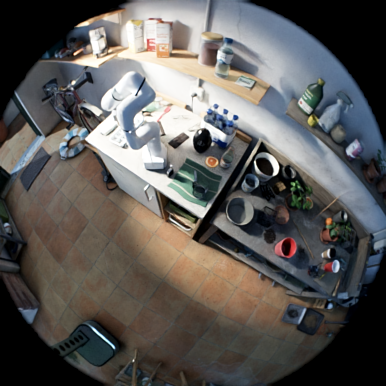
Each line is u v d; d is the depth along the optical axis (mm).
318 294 1095
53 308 1363
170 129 1133
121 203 1875
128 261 1675
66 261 1598
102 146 1065
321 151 829
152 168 1017
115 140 1081
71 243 1675
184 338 1426
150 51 776
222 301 1589
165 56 735
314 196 1083
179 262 1709
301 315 1505
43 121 1929
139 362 1267
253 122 1015
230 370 1267
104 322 1412
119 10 573
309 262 920
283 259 925
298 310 1536
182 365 1291
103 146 1065
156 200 1323
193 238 1800
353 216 916
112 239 1737
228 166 1020
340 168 798
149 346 1362
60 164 1997
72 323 1341
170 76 1051
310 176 990
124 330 1407
